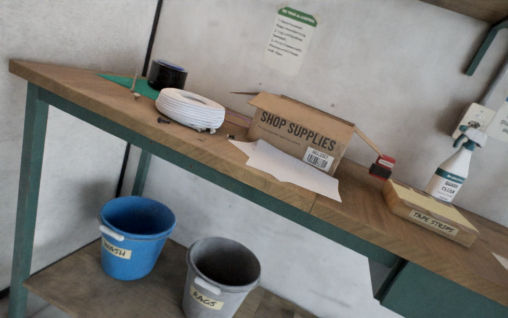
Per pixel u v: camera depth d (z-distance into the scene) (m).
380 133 1.020
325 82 1.030
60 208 1.110
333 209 0.533
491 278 0.500
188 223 1.341
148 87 0.935
